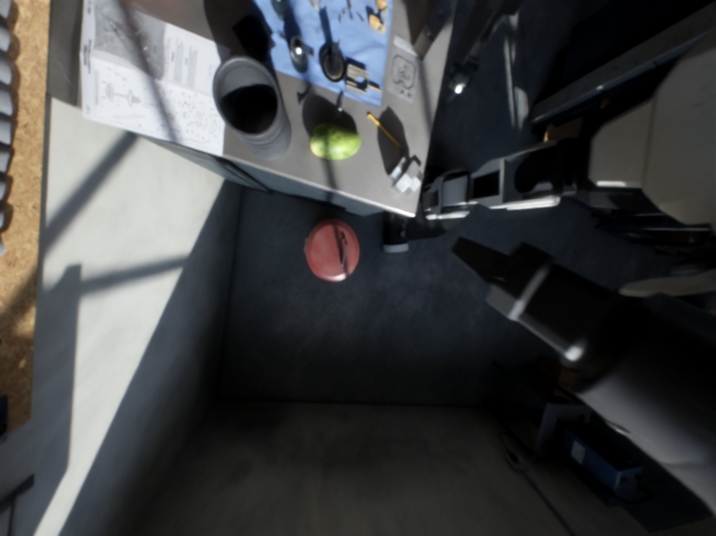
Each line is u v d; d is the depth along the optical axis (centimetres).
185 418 105.0
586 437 142.6
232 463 107.8
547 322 14.7
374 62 53.9
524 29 162.5
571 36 157.4
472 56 31.9
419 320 171.9
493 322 192.7
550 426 151.6
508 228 183.2
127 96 42.3
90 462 57.8
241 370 140.9
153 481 87.3
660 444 11.4
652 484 166.3
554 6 166.7
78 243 46.6
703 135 31.3
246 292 135.5
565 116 152.1
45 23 34.1
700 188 31.9
